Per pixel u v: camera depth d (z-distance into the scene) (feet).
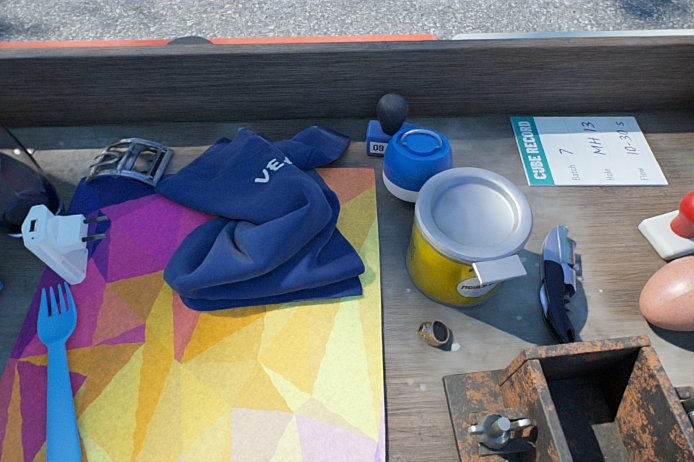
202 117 1.692
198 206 1.412
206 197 1.422
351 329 1.240
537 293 1.320
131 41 2.432
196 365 1.181
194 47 1.485
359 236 1.412
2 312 1.272
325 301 1.287
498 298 1.310
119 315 1.257
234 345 1.212
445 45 1.504
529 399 0.958
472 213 1.163
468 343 1.233
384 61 1.525
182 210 1.462
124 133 1.673
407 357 1.210
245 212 1.342
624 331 1.257
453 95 1.660
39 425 1.096
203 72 1.528
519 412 0.991
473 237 1.121
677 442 0.891
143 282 1.315
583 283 1.340
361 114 1.716
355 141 1.661
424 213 1.133
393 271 1.357
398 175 1.375
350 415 1.115
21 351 1.198
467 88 1.636
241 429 1.095
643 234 1.426
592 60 1.560
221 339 1.221
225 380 1.160
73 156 1.607
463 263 1.084
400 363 1.201
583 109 1.747
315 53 1.487
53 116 1.656
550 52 1.525
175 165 1.587
